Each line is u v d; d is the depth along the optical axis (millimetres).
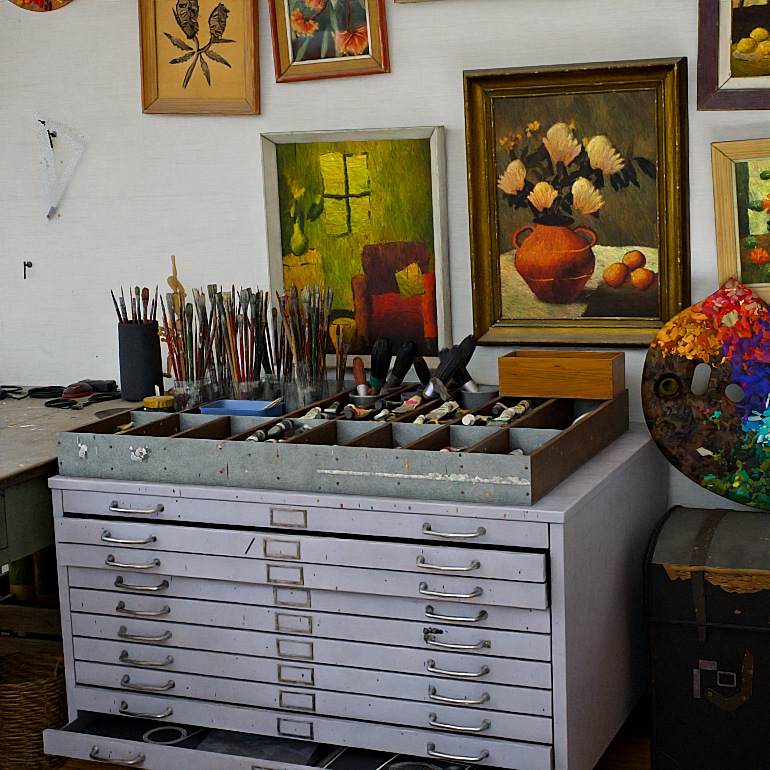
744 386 3497
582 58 3664
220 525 3297
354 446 3128
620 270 3683
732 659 3219
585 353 3616
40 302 4406
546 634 2931
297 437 3188
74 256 4332
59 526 3294
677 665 3270
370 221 3917
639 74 3564
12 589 4178
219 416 3482
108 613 3326
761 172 3520
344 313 3995
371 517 3031
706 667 3243
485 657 2983
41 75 4275
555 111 3674
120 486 3252
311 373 3710
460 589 2949
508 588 2909
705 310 3559
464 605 2982
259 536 3098
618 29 3618
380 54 3834
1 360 4494
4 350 4483
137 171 4204
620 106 3610
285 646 3161
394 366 3718
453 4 3768
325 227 3970
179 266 4201
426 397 3598
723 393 3506
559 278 3748
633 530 3398
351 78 3909
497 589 2918
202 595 3221
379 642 3071
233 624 3202
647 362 3566
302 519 3095
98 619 3340
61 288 4369
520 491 2919
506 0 3714
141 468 3254
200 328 3636
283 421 3360
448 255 3867
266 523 3130
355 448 3044
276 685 3187
